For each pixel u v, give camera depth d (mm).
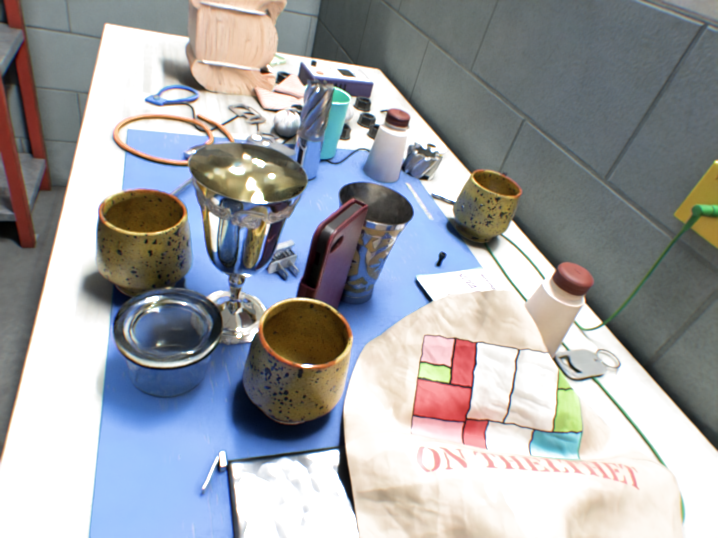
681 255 563
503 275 678
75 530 321
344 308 544
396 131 757
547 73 754
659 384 589
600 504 376
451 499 354
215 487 361
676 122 568
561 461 396
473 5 929
